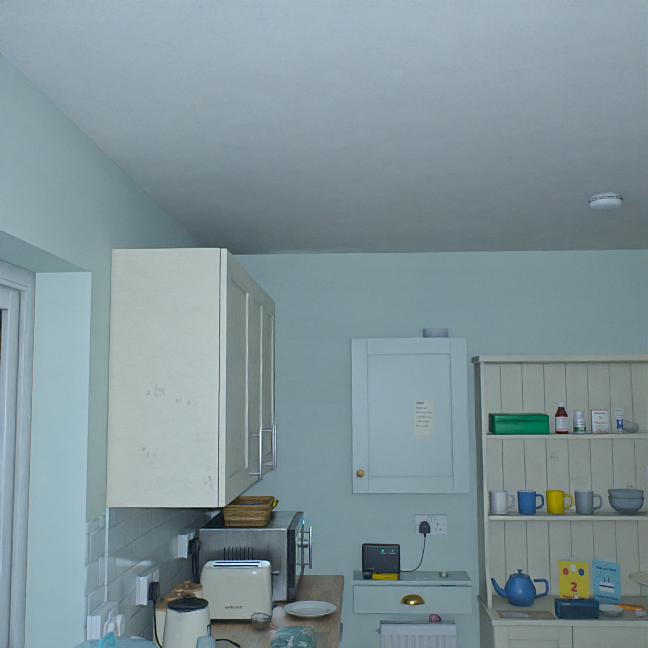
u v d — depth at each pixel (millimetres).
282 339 3667
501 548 3499
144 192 2558
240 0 1340
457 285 3655
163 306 2183
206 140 2066
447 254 3671
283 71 1632
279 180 2449
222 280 2184
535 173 2386
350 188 2547
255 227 3121
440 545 3545
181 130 1988
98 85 1700
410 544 3551
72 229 1912
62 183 1851
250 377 2639
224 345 2166
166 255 2196
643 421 3525
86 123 1934
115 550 2191
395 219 2993
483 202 2739
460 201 2723
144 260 2198
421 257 3675
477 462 3512
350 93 1752
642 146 2134
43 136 1741
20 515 1950
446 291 3654
